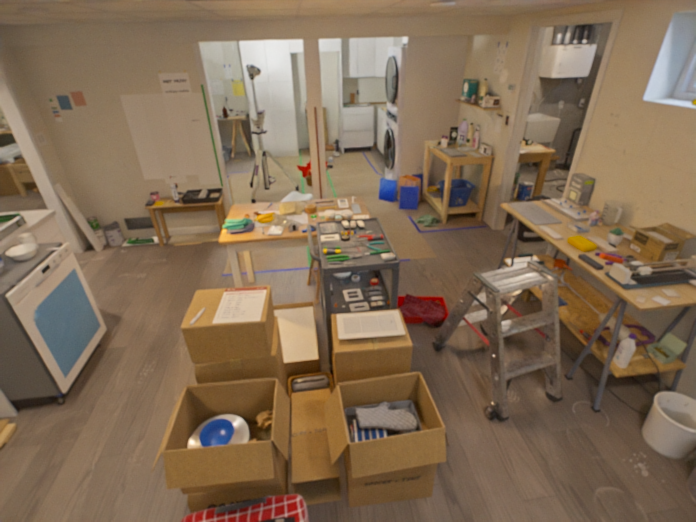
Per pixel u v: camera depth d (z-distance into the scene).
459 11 3.110
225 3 2.108
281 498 1.525
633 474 1.883
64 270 2.337
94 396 2.388
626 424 2.127
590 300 2.650
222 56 6.986
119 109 3.703
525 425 2.136
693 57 2.218
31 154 3.543
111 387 2.449
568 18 2.895
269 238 2.636
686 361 2.216
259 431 1.794
